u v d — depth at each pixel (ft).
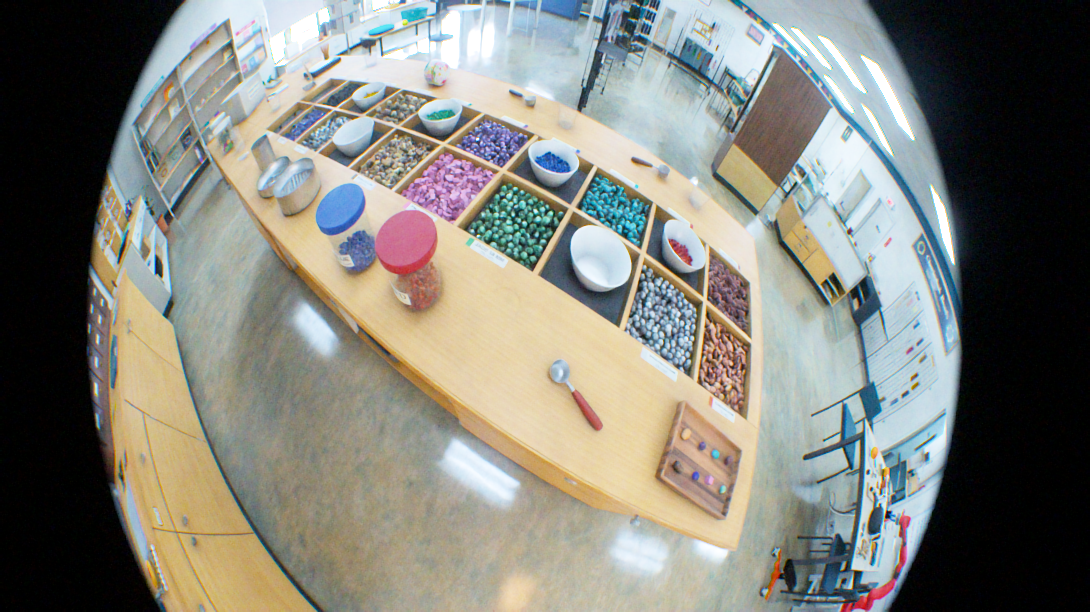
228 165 1.860
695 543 3.679
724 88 18.602
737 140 7.090
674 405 1.536
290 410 3.572
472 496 3.697
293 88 2.695
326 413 3.726
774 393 5.225
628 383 1.551
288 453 3.285
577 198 2.105
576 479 1.327
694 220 2.315
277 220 1.628
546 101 2.759
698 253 2.092
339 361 4.105
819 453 3.969
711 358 1.785
